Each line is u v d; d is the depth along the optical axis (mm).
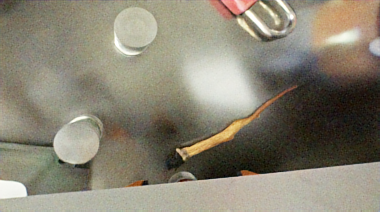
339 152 272
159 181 241
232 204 55
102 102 229
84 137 171
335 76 267
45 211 61
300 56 259
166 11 235
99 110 229
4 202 69
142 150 237
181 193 64
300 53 259
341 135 271
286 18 255
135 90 233
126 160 235
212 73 245
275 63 255
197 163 246
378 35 274
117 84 230
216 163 249
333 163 271
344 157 273
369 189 55
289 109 260
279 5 244
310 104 263
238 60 248
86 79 226
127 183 236
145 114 236
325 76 265
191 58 241
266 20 251
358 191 55
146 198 63
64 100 223
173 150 242
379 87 277
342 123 271
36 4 216
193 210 54
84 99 226
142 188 70
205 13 241
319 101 265
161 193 65
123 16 172
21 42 215
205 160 247
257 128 255
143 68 234
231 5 234
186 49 239
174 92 239
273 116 257
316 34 261
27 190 153
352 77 270
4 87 215
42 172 184
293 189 59
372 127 278
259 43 251
